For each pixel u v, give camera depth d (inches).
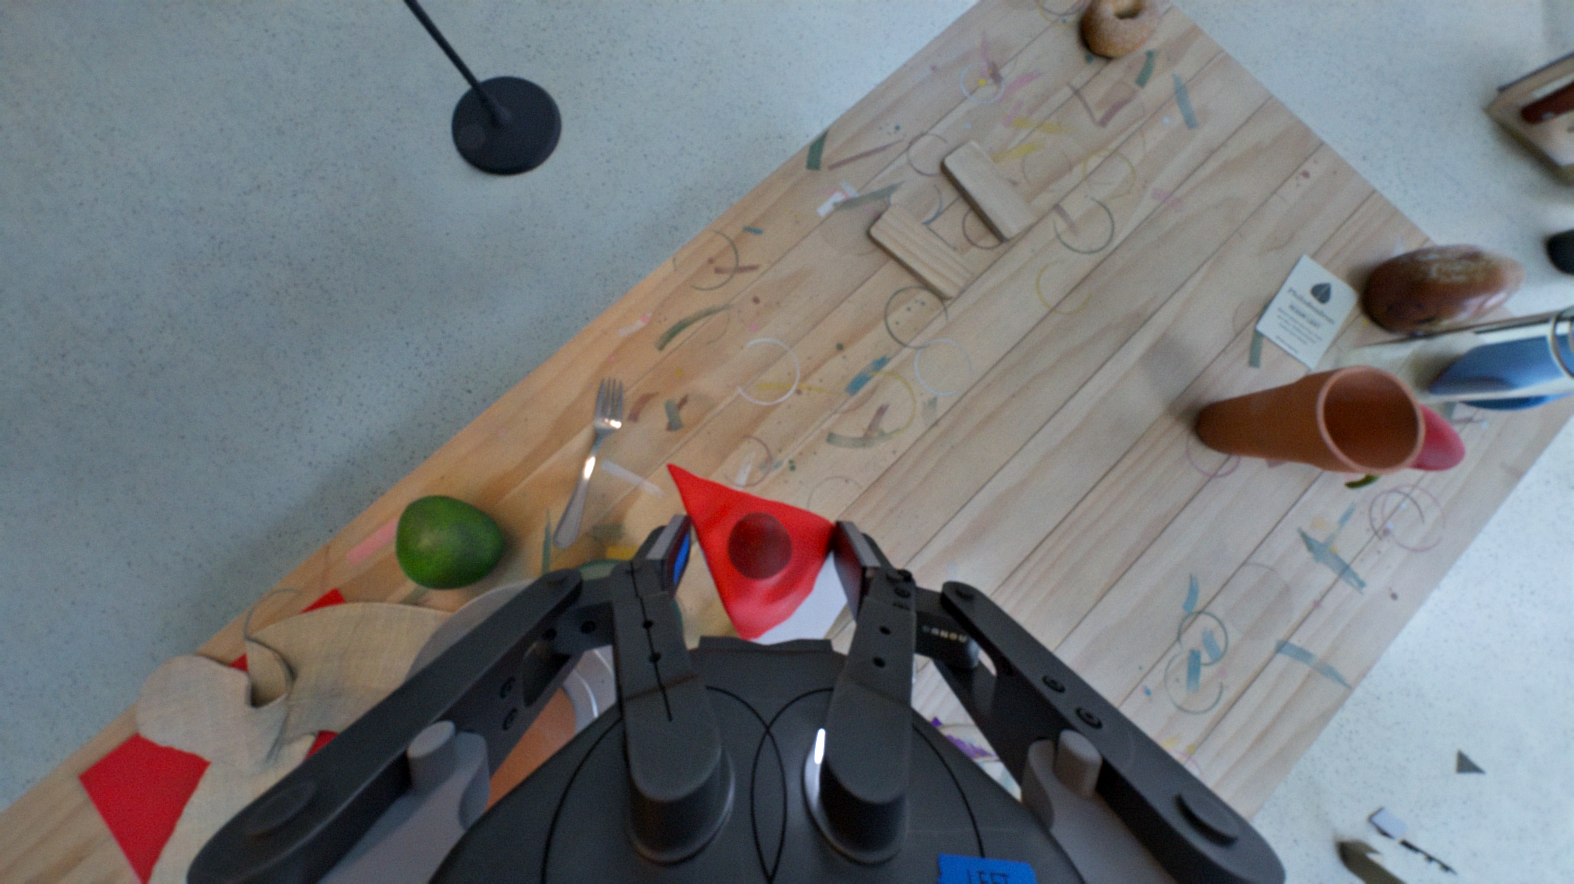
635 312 14.61
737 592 4.78
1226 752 13.63
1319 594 14.34
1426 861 41.73
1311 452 11.57
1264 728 13.76
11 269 43.36
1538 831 42.46
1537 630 44.84
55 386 42.19
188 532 41.06
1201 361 15.17
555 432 14.03
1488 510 14.91
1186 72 16.55
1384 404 11.80
